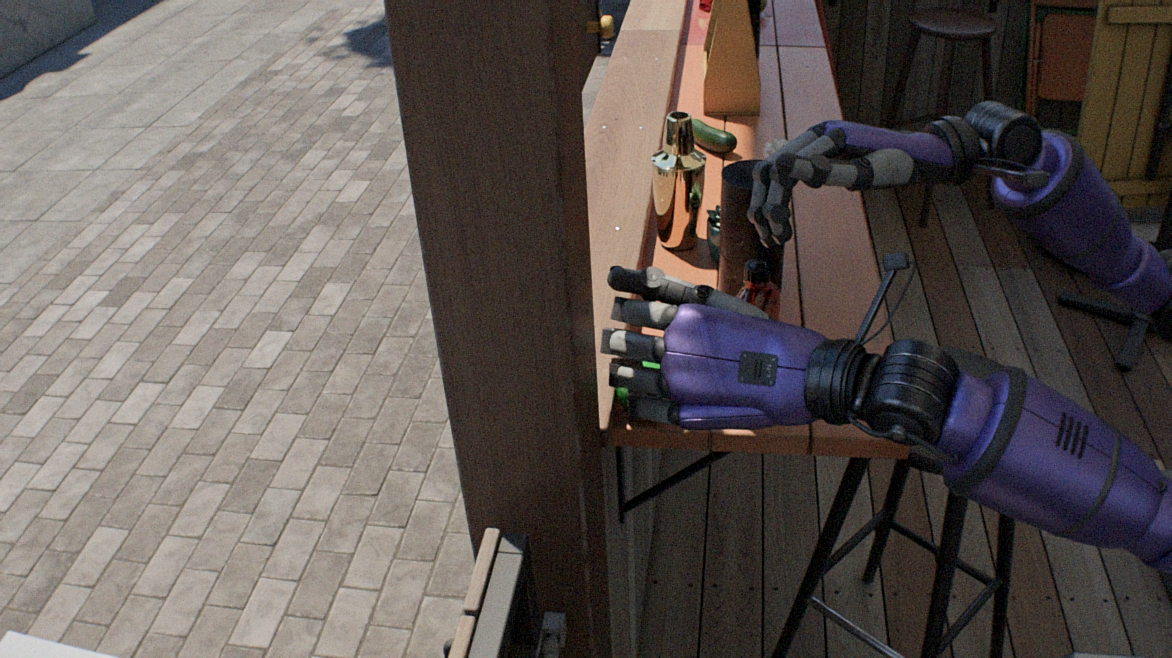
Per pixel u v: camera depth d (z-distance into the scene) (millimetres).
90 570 2300
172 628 2150
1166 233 2763
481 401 992
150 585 2261
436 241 890
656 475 2435
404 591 2238
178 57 5785
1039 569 2190
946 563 1572
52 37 6216
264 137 4585
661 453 2605
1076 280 3235
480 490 1065
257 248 3658
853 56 4025
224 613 2189
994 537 2286
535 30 766
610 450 1396
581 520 1072
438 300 927
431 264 905
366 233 3713
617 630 1606
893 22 3917
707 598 2186
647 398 1088
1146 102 2621
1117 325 3001
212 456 2664
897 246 3468
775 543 2316
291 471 2600
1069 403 916
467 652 918
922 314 3100
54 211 4045
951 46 3286
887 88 4082
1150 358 2846
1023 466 884
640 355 1063
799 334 1010
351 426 2752
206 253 3646
